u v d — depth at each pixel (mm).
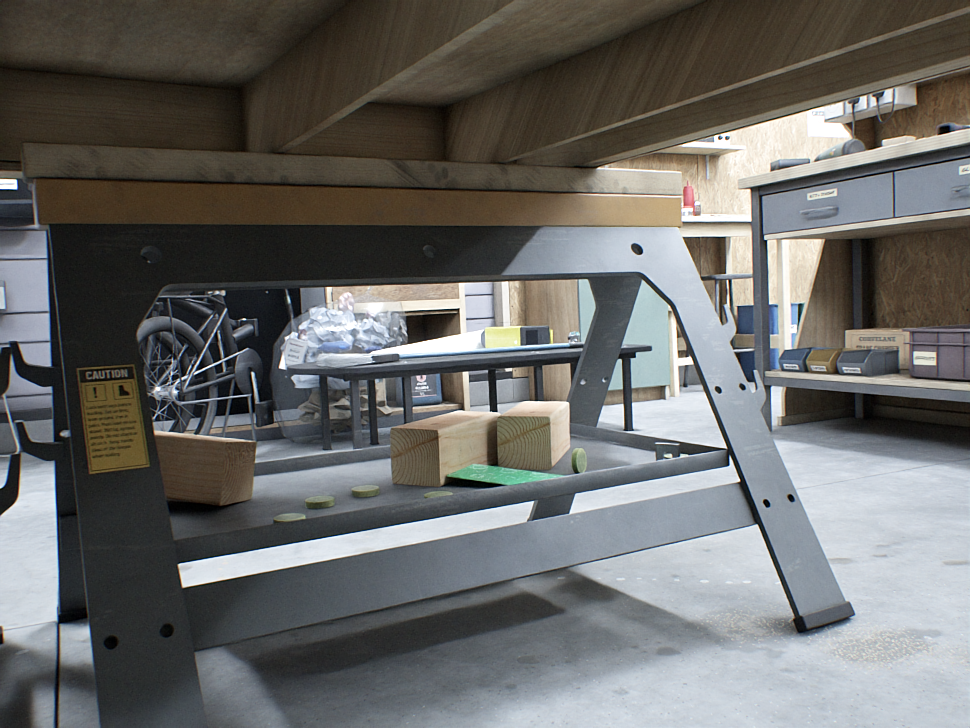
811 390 3281
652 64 1057
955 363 2472
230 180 1182
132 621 901
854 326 3317
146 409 1010
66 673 1240
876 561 1578
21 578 1720
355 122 1457
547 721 1032
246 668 1228
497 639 1292
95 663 869
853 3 811
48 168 1074
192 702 889
